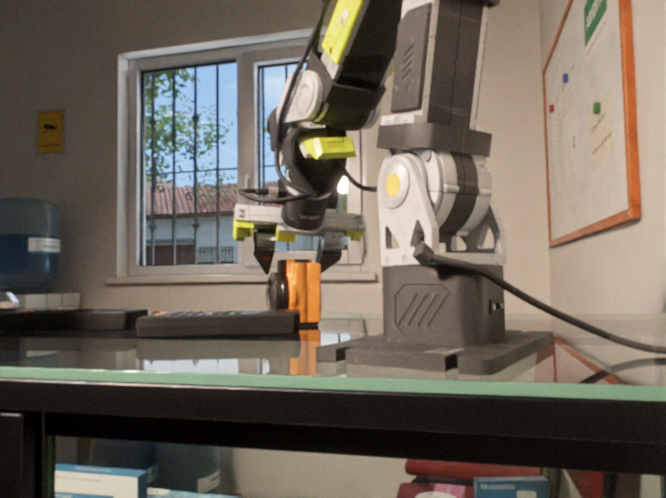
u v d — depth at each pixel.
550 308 0.378
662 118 0.833
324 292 2.228
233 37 2.387
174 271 2.484
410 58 0.408
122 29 2.529
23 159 2.630
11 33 2.686
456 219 0.405
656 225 0.873
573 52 1.415
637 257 0.974
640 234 0.954
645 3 0.894
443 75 0.406
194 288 2.372
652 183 0.886
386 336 0.402
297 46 2.368
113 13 2.546
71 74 2.587
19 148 2.639
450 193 0.390
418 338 0.385
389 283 0.401
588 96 1.262
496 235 0.414
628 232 1.024
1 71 2.689
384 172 0.420
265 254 0.659
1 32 2.701
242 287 2.318
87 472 0.758
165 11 2.478
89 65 2.564
